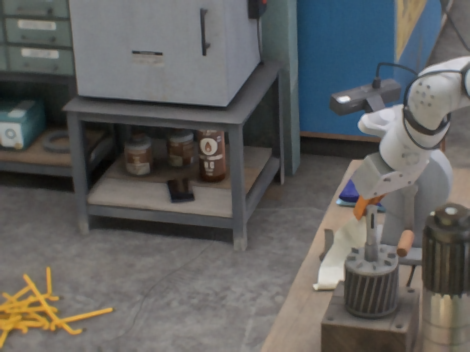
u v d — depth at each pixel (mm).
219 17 3664
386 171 2015
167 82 3792
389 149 1993
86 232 4029
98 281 3773
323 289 2190
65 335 3518
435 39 5208
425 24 4897
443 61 5280
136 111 3822
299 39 4312
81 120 4105
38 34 3994
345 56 4296
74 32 3800
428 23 4974
